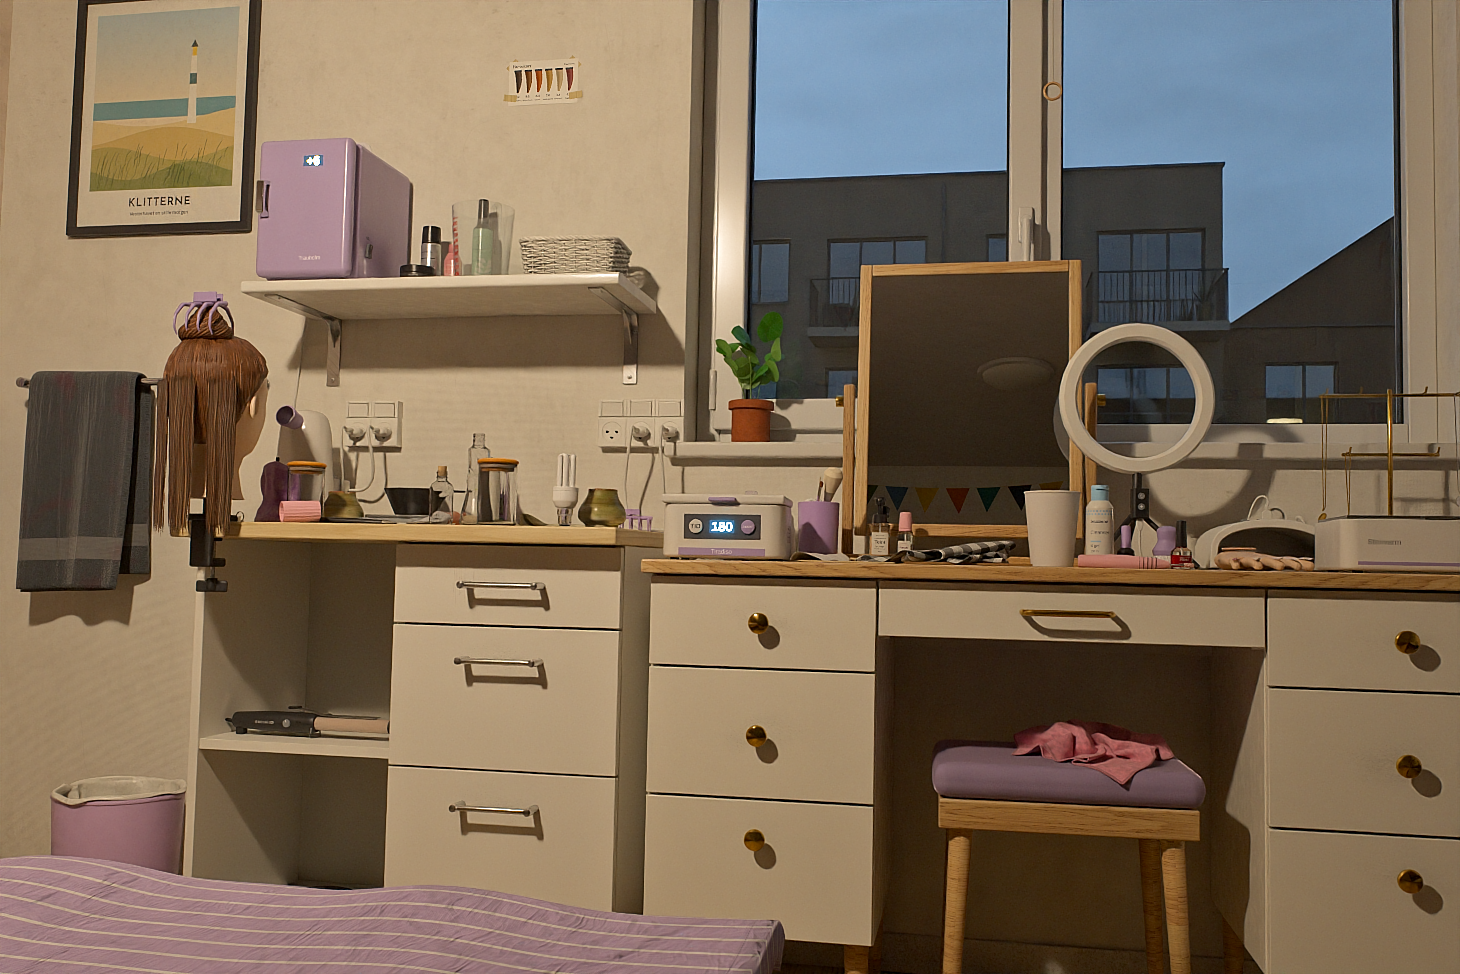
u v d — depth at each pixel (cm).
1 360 278.9
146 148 274.1
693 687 198.0
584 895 205.9
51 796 238.2
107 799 235.5
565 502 208.5
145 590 268.6
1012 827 189.8
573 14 258.1
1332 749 179.7
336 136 266.7
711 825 196.1
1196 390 215.9
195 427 212.1
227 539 231.2
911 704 236.4
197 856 223.0
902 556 201.4
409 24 265.1
